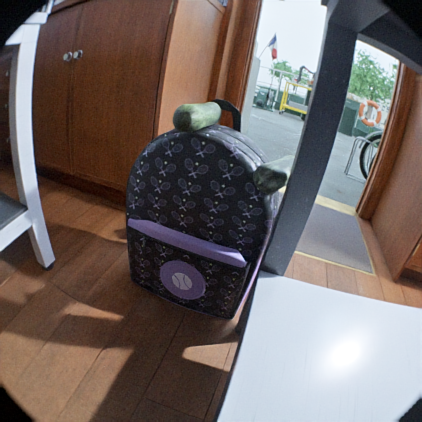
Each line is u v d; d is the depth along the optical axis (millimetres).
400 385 236
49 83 742
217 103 509
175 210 500
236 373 275
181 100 804
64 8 561
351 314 378
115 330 525
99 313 552
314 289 426
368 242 1055
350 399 234
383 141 1069
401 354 292
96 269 674
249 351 307
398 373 258
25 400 275
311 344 323
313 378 271
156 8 522
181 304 621
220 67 971
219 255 497
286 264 432
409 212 823
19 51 280
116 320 549
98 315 546
